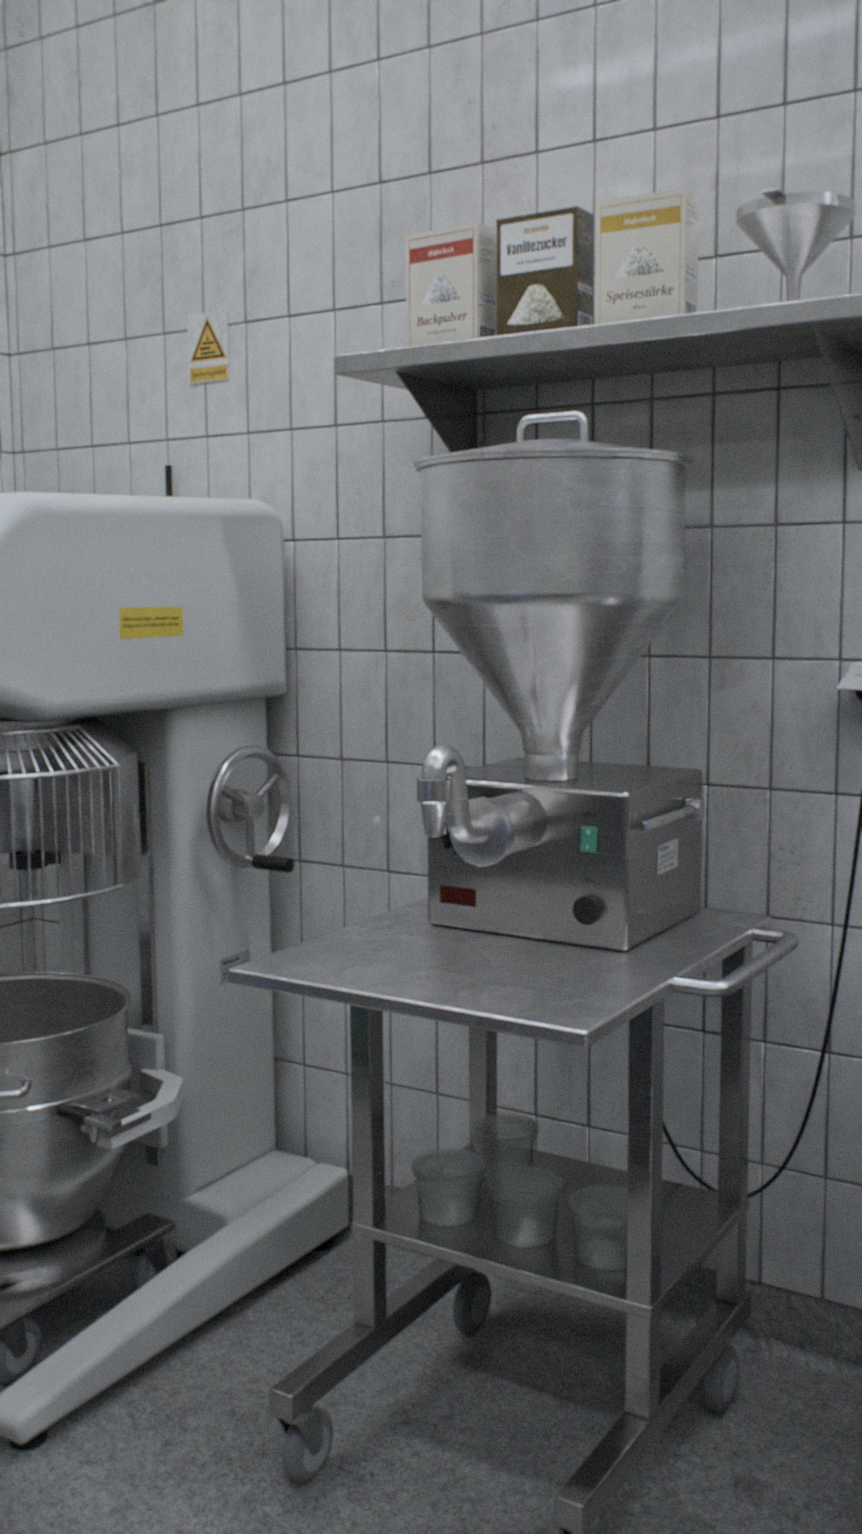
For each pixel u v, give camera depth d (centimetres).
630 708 228.9
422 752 251.5
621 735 230.3
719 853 223.4
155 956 250.0
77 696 215.6
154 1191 256.8
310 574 260.4
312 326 254.2
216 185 262.3
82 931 257.8
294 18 249.1
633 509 179.3
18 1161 217.6
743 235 210.7
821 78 202.3
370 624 254.5
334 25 244.9
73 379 287.1
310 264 253.0
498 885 195.7
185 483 274.2
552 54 223.9
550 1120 245.5
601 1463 173.1
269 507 254.3
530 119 227.1
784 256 189.9
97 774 248.7
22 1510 189.3
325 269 251.4
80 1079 222.4
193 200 265.6
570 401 228.7
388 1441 204.0
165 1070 251.9
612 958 183.8
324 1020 270.1
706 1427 206.9
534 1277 188.9
